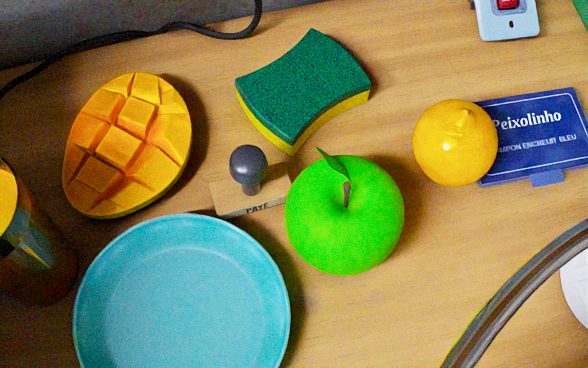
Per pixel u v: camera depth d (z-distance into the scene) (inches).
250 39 21.84
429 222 18.52
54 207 19.84
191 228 18.48
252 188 18.23
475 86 20.31
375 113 20.21
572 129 18.71
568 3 21.46
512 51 20.76
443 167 17.06
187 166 20.02
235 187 18.79
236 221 19.11
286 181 18.73
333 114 20.08
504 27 19.84
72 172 18.91
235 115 20.63
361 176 16.12
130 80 20.12
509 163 18.44
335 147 19.83
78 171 19.00
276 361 16.31
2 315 18.49
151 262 18.62
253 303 17.84
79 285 18.69
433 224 18.49
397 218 15.93
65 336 18.07
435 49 21.04
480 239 18.14
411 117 20.03
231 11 22.25
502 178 18.26
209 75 21.37
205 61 21.62
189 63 21.65
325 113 19.63
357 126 20.07
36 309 18.49
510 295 7.83
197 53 21.80
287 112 19.26
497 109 19.24
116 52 22.14
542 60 20.51
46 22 20.96
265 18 22.17
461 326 17.15
